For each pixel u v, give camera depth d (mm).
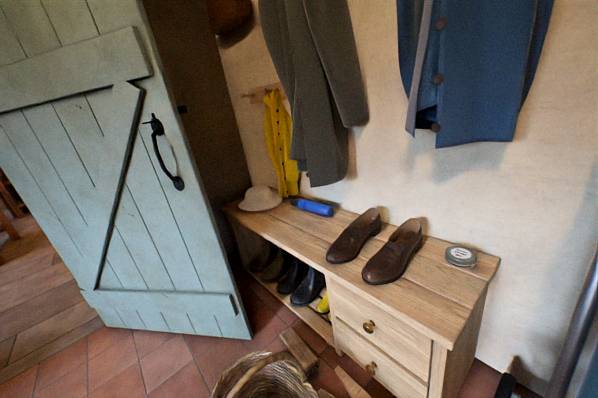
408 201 876
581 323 409
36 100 786
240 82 1414
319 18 695
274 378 879
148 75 676
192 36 1362
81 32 684
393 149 845
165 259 1011
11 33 730
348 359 978
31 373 1174
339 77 765
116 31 641
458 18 469
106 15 650
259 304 1316
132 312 1233
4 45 752
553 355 706
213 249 930
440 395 636
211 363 1063
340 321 878
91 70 702
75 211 1004
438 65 516
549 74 513
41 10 682
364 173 979
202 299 1036
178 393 973
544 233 618
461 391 822
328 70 744
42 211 1048
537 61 481
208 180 1589
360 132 921
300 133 828
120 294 1150
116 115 748
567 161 540
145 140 789
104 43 661
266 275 1402
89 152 858
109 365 1141
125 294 1141
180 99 1388
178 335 1225
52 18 685
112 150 807
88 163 880
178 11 1297
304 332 1119
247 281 1497
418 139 768
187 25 1336
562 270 618
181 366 1074
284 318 1207
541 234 623
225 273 971
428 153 761
